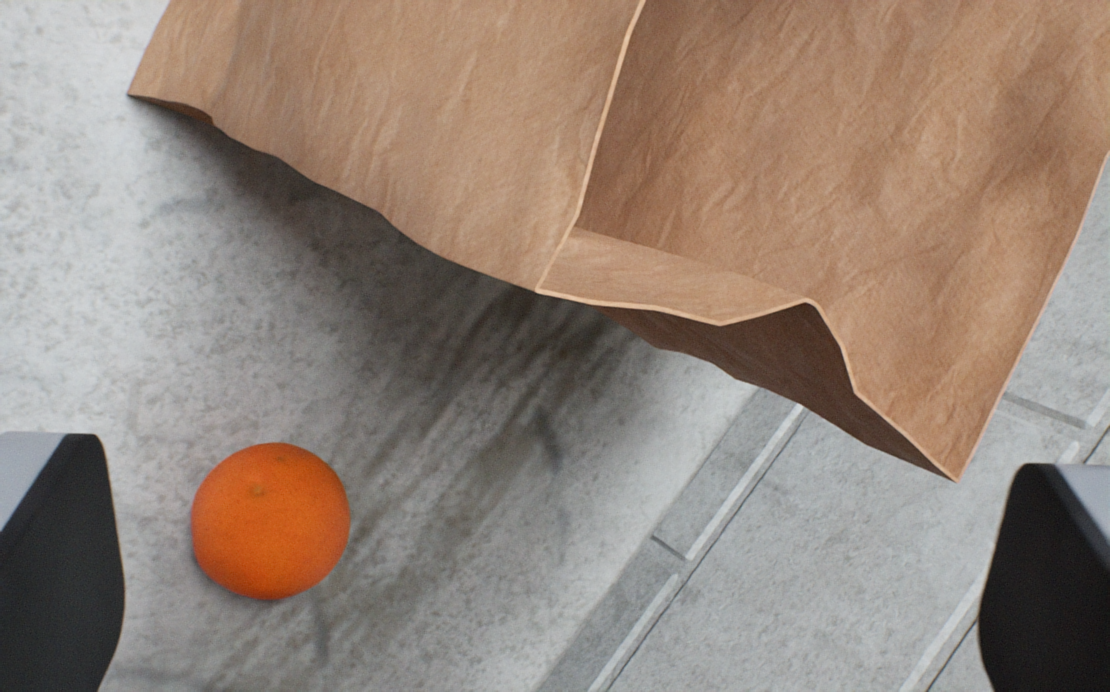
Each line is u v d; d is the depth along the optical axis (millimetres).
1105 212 814
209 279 574
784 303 295
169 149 547
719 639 819
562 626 752
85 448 99
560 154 250
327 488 572
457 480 680
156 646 614
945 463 341
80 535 99
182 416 586
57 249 534
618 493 745
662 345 418
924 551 758
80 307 547
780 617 798
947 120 382
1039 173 347
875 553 779
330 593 658
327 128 346
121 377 565
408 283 629
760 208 429
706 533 881
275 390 607
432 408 658
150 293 561
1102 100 337
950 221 366
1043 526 101
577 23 258
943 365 352
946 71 383
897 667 725
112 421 569
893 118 397
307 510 558
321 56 355
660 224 466
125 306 557
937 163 381
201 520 560
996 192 356
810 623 781
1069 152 338
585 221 515
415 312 636
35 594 90
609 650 875
